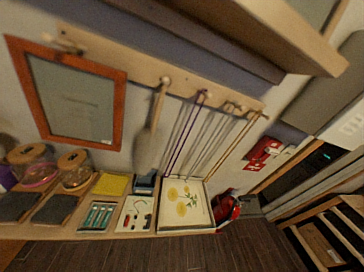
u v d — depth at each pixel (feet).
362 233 2.354
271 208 4.063
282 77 0.884
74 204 0.902
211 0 0.430
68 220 0.856
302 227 3.477
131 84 0.825
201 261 2.542
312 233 3.228
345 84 0.778
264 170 1.807
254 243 3.253
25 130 0.919
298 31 0.461
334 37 0.808
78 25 0.612
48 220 0.770
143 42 0.695
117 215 1.007
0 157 1.042
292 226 3.624
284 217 4.143
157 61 0.713
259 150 1.322
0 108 0.794
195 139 1.218
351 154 2.687
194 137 1.200
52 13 0.570
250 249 3.083
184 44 0.728
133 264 2.156
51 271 1.742
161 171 1.469
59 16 0.581
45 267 1.751
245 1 0.390
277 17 0.426
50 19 0.581
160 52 0.737
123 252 2.247
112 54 0.662
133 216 1.020
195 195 1.441
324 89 0.887
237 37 0.650
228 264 2.650
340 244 3.219
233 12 0.448
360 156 2.547
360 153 2.559
